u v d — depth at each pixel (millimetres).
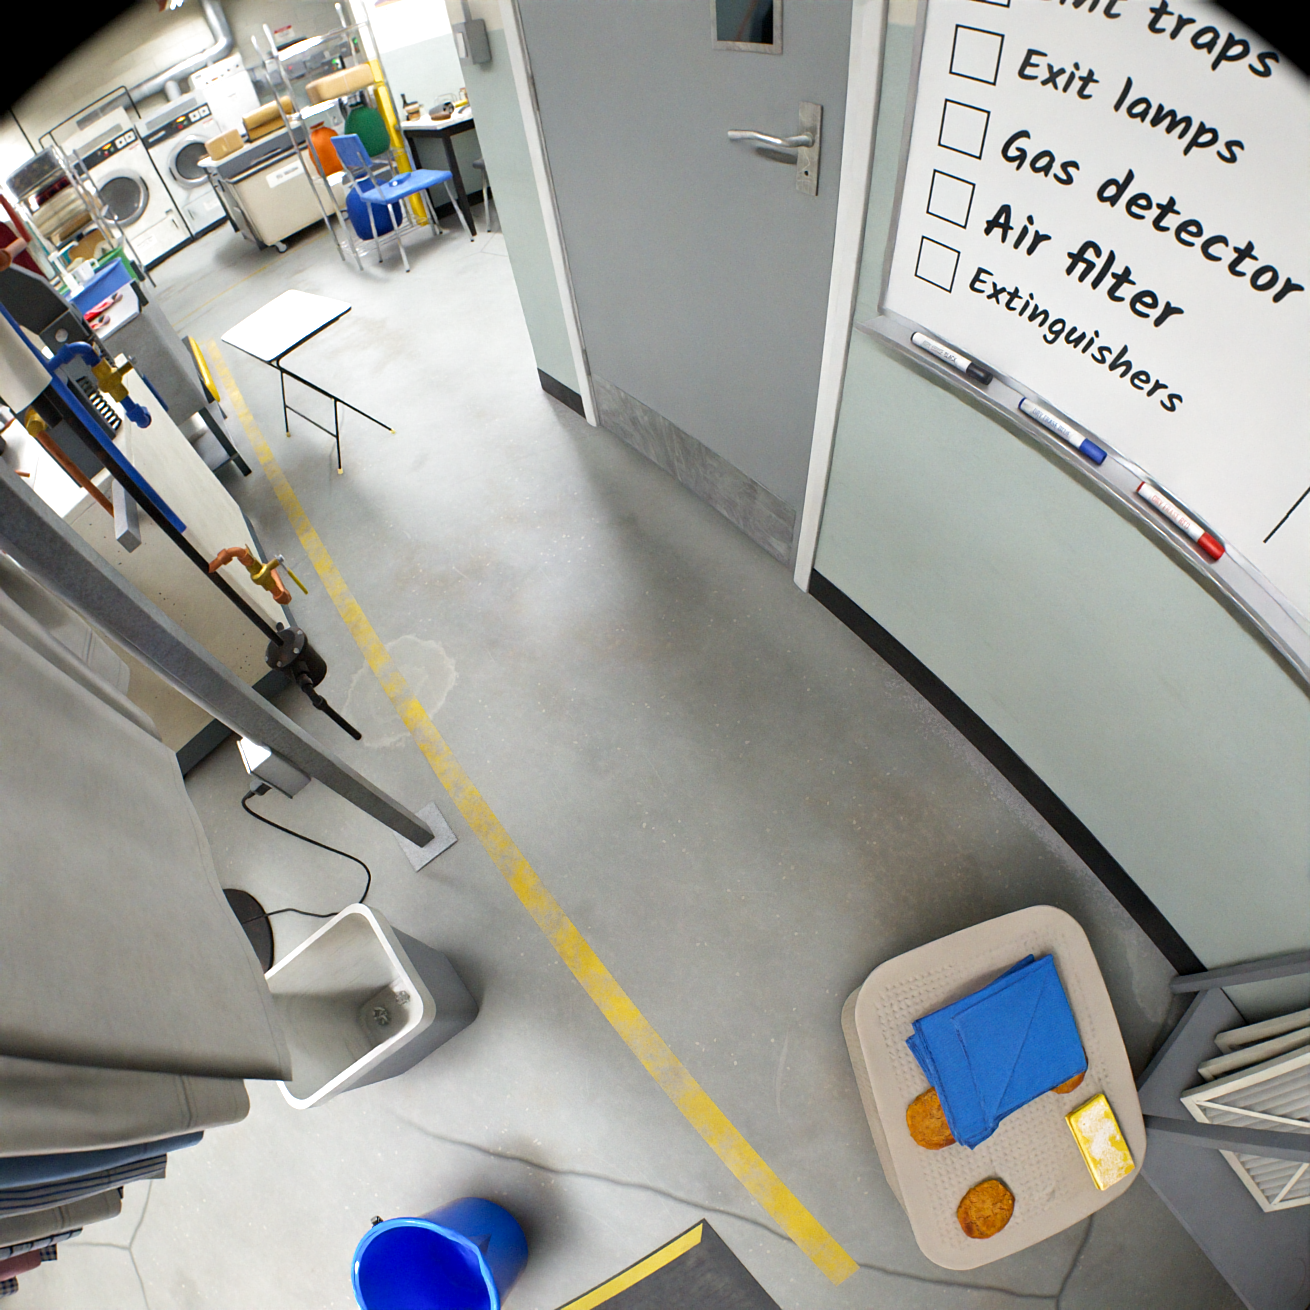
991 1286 895
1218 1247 752
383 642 1555
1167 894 1016
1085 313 522
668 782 1347
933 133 476
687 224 921
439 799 1370
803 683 1416
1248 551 536
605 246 1139
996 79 366
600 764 1374
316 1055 963
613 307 1302
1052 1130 764
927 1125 768
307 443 1984
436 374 2065
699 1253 975
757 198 766
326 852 1340
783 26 468
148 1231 984
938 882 1221
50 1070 188
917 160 522
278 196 2785
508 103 920
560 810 1340
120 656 1052
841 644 1449
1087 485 701
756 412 1202
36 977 210
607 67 699
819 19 432
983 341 667
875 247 689
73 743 348
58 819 304
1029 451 746
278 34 3267
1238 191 280
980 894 1204
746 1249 979
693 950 1210
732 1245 984
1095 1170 707
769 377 1091
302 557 1724
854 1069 1070
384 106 2111
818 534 1320
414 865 1308
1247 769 713
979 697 1215
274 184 2688
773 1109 1082
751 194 767
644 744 1385
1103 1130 729
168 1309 903
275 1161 1069
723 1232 996
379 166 4094
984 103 401
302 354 2329
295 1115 1111
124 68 2455
